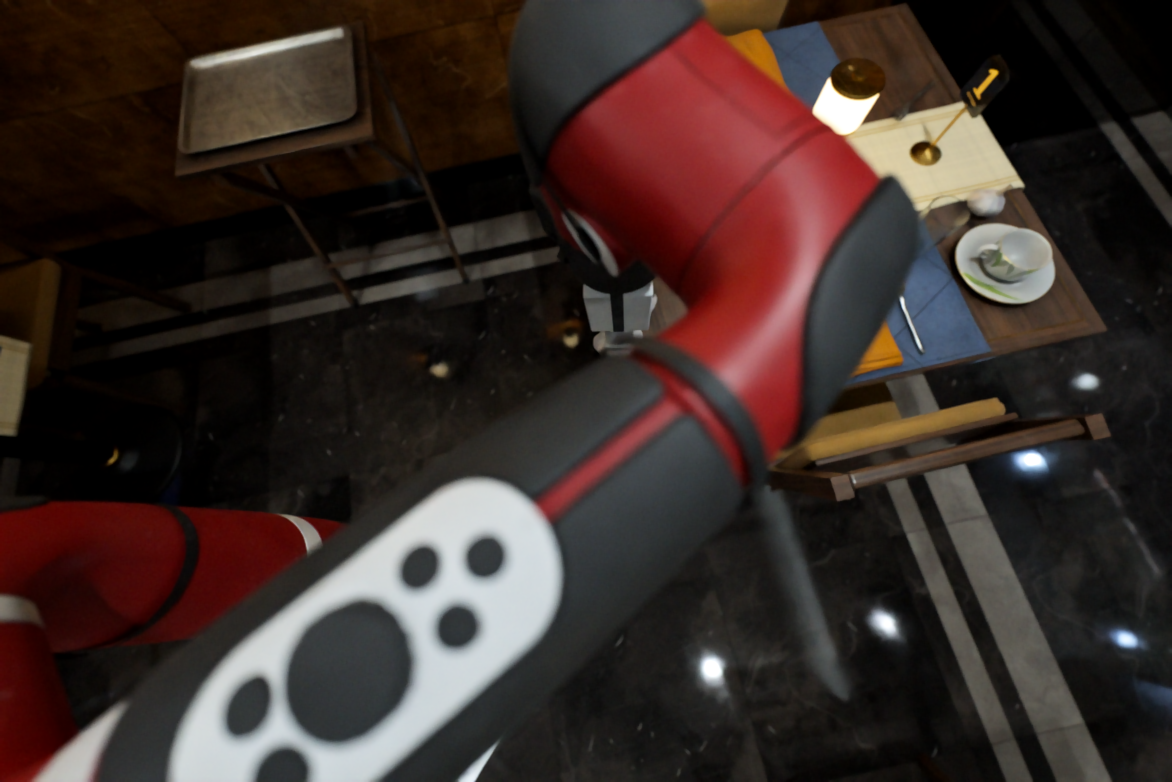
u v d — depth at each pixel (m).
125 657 1.412
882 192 0.135
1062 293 0.794
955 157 0.889
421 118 1.551
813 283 0.127
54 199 1.553
